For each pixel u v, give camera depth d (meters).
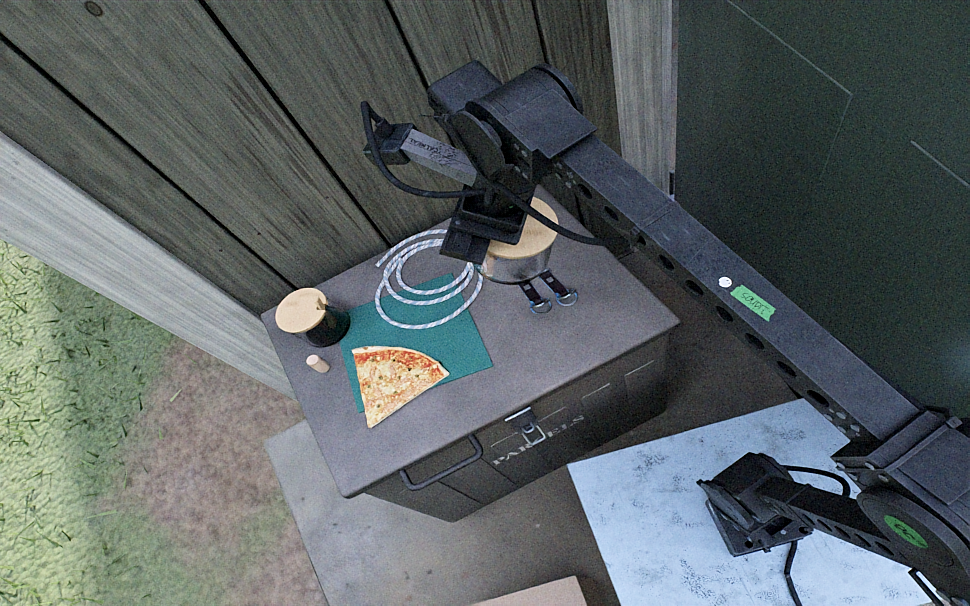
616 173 0.410
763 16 0.785
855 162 0.753
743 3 0.813
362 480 0.903
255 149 0.881
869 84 0.664
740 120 0.970
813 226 0.922
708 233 0.391
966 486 0.314
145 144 0.799
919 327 0.782
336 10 0.768
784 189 0.944
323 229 1.072
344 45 0.811
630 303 0.958
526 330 0.976
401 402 0.945
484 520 1.341
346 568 1.354
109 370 1.845
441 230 1.125
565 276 1.015
